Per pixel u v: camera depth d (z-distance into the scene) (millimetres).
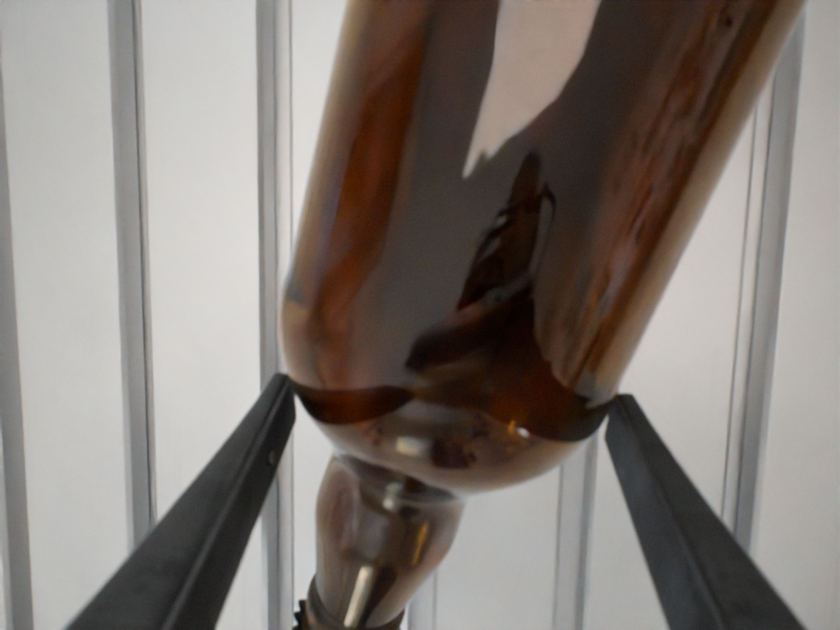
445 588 178
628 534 169
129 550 190
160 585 79
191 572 82
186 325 179
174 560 83
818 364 158
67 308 183
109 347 183
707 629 79
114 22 172
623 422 119
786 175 155
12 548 198
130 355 185
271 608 191
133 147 183
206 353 179
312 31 164
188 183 174
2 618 198
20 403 200
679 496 97
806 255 155
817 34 149
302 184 169
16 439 199
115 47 173
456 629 179
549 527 172
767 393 161
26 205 181
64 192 179
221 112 170
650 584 170
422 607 192
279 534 196
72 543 192
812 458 161
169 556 83
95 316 182
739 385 172
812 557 164
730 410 163
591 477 170
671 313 161
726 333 160
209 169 172
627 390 165
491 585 176
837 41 149
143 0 169
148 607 76
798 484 162
